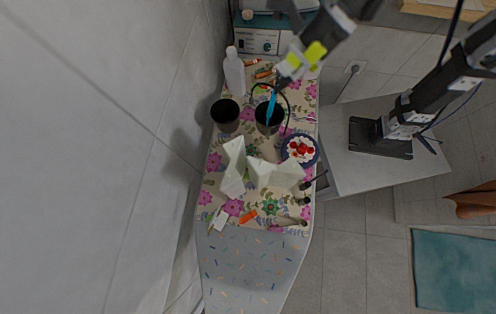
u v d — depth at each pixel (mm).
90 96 210
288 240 497
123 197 287
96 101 219
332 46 276
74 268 216
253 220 512
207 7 506
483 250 1244
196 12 445
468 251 1247
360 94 1181
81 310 230
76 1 177
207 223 513
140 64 284
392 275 1225
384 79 1034
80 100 199
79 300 226
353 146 609
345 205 1370
